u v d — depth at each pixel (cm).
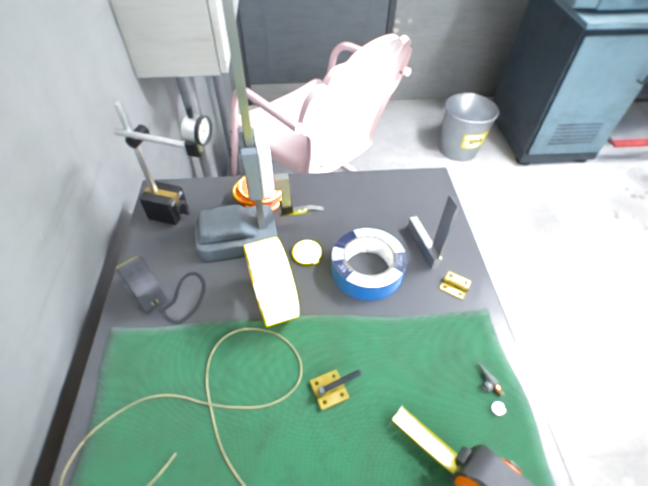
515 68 221.0
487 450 45.1
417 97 264.7
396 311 64.5
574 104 193.8
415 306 65.1
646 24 164.5
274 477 49.8
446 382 57.2
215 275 68.7
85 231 72.2
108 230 80.9
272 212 73.9
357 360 59.0
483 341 61.1
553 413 141.8
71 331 66.4
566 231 194.8
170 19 89.7
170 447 51.9
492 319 63.6
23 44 58.0
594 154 220.8
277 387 56.7
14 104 55.5
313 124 141.2
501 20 230.9
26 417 54.8
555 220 199.2
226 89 232.0
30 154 58.4
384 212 78.1
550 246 188.9
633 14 170.3
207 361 59.0
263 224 70.1
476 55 245.7
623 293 172.9
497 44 241.4
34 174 59.0
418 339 61.3
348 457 51.2
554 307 168.5
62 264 64.8
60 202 65.1
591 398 145.1
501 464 43.9
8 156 53.9
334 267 65.6
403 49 145.5
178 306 64.9
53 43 65.4
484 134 213.6
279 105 182.3
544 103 196.9
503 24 232.7
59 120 66.0
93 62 78.2
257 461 50.8
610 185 215.2
